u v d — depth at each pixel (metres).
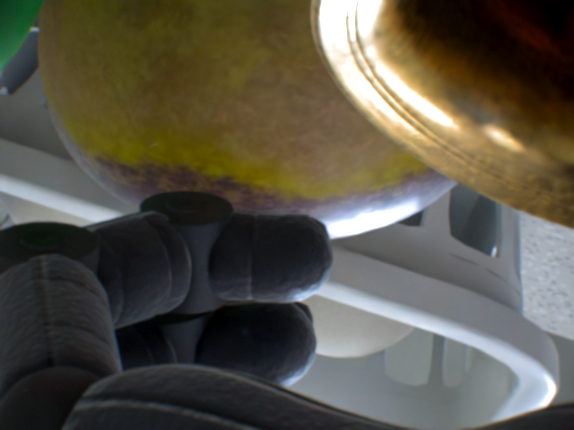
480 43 0.275
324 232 0.271
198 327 0.277
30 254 0.246
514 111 0.279
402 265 0.514
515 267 0.553
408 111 0.273
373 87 0.267
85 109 0.394
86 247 0.250
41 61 0.412
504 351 0.500
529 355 0.500
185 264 0.261
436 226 0.524
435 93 0.271
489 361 0.585
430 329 0.502
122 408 0.199
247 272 0.265
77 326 0.225
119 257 0.254
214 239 0.265
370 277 0.497
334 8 0.246
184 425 0.194
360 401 0.671
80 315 0.228
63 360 0.215
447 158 0.281
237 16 0.372
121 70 0.383
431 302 0.495
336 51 0.258
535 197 0.286
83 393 0.207
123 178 0.398
